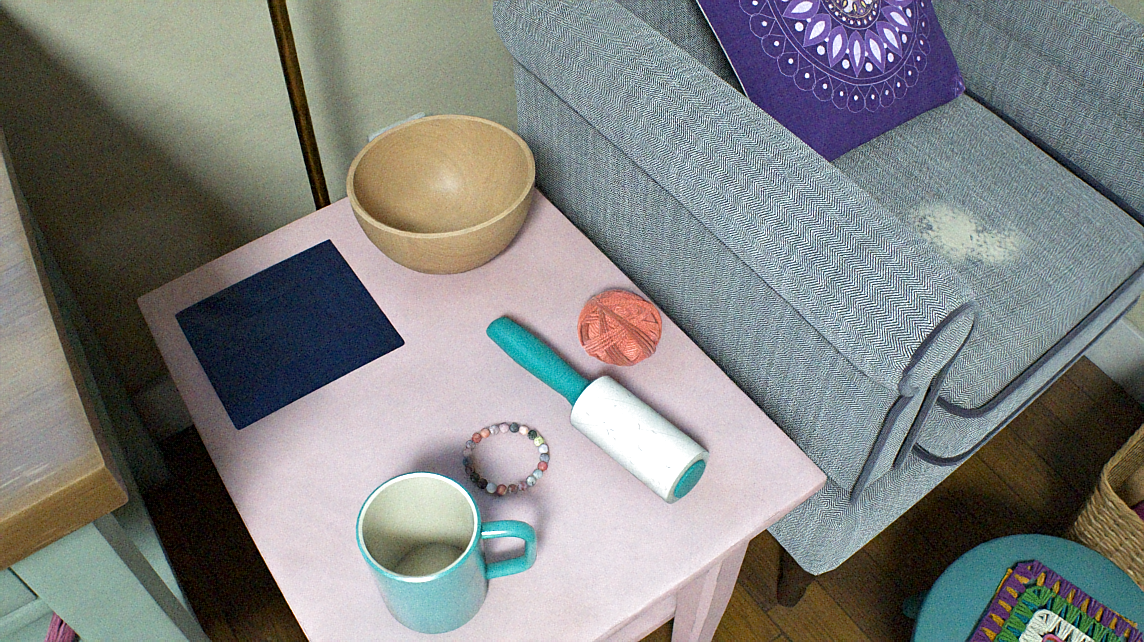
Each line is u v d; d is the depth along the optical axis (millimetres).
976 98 1148
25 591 466
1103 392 1344
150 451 1215
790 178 764
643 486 726
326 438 759
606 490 724
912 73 1050
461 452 749
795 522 951
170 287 872
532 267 878
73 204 1013
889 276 701
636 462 701
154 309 854
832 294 728
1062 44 1000
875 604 1142
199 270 886
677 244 953
